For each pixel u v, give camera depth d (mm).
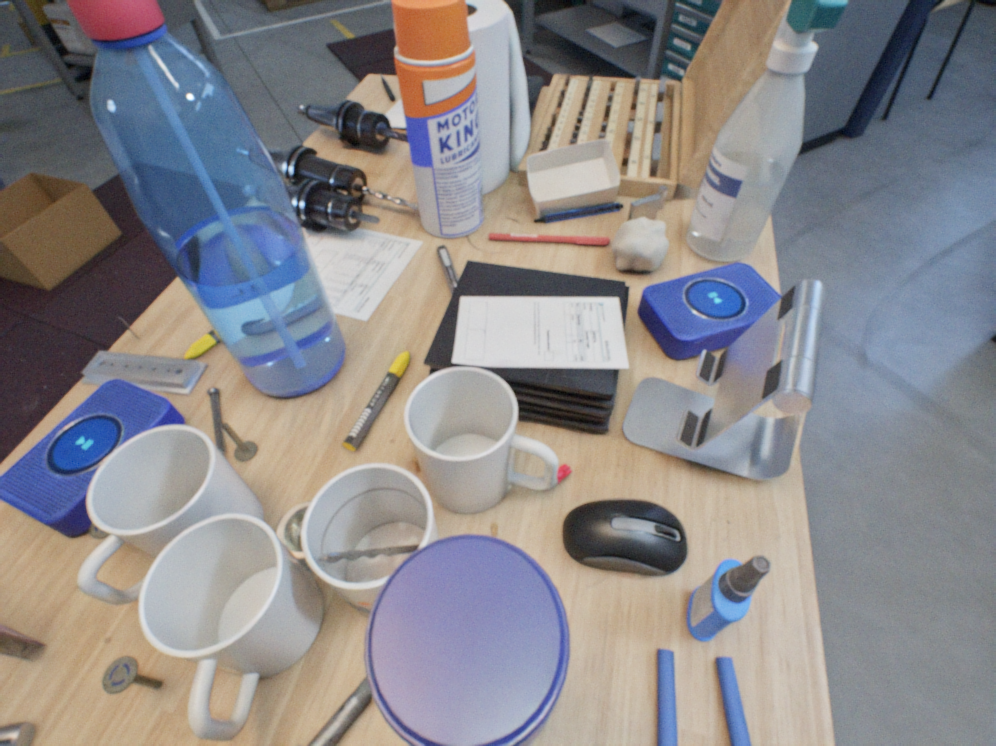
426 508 346
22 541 421
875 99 2325
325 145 811
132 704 346
